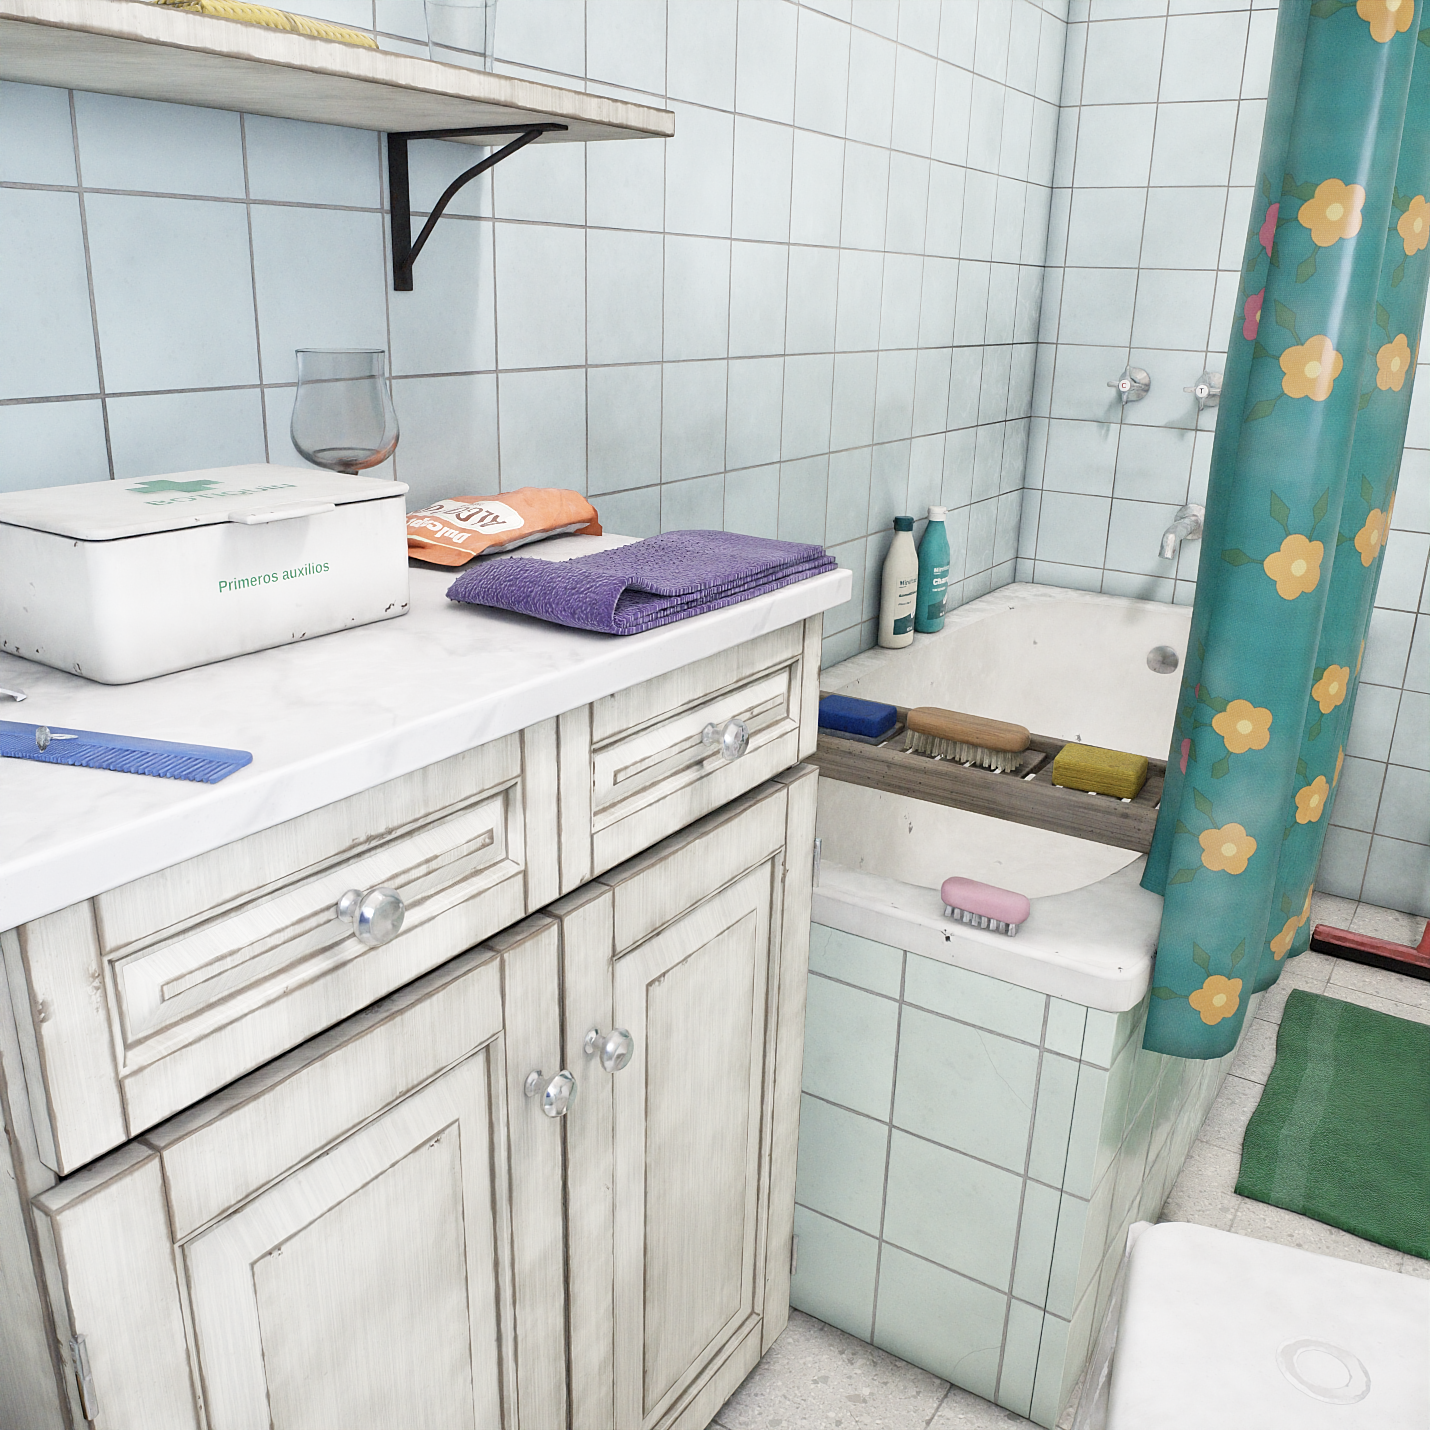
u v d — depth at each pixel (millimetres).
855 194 1911
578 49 1357
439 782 784
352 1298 809
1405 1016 2175
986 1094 1295
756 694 1103
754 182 1682
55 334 950
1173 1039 1237
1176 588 2636
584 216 1418
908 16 1941
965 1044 1293
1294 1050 2051
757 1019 1228
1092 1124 1237
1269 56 2301
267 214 1082
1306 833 1282
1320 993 2243
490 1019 872
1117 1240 1446
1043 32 2384
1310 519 1045
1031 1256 1314
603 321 1481
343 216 1148
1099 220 2534
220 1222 713
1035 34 2355
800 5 1691
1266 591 1077
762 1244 1337
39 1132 613
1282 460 1043
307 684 799
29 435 949
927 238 2141
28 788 626
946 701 2411
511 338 1360
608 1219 1056
